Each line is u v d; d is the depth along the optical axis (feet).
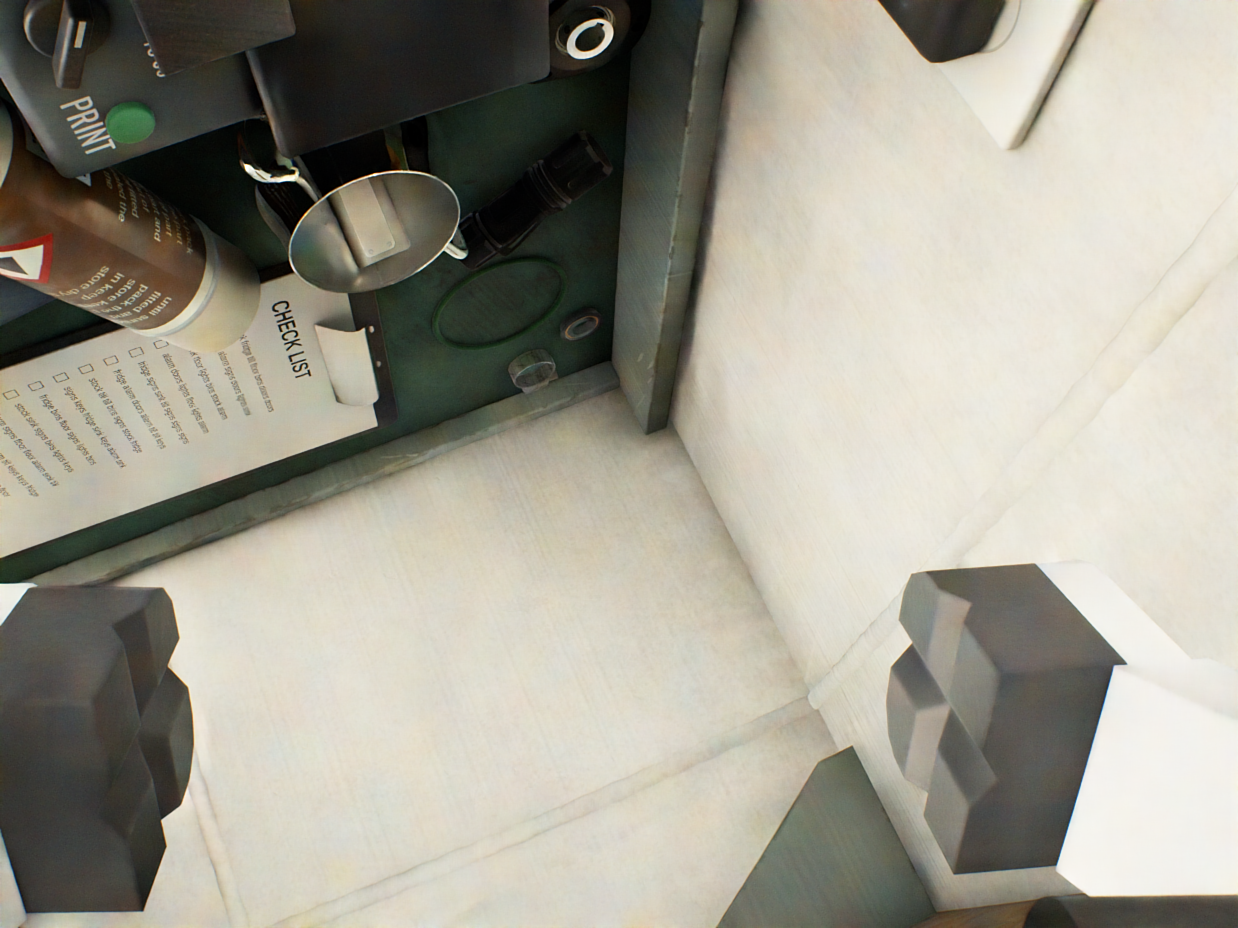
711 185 2.031
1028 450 1.325
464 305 2.413
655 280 2.292
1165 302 0.996
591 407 2.932
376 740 2.524
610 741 2.542
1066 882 1.625
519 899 2.375
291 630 2.634
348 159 1.549
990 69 1.090
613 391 2.955
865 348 1.676
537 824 2.442
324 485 2.736
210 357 2.150
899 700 0.281
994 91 1.098
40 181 1.285
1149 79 0.922
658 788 2.497
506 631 2.653
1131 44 0.927
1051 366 1.231
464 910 2.360
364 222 1.741
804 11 1.463
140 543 2.649
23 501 2.285
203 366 2.165
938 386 1.502
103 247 1.432
